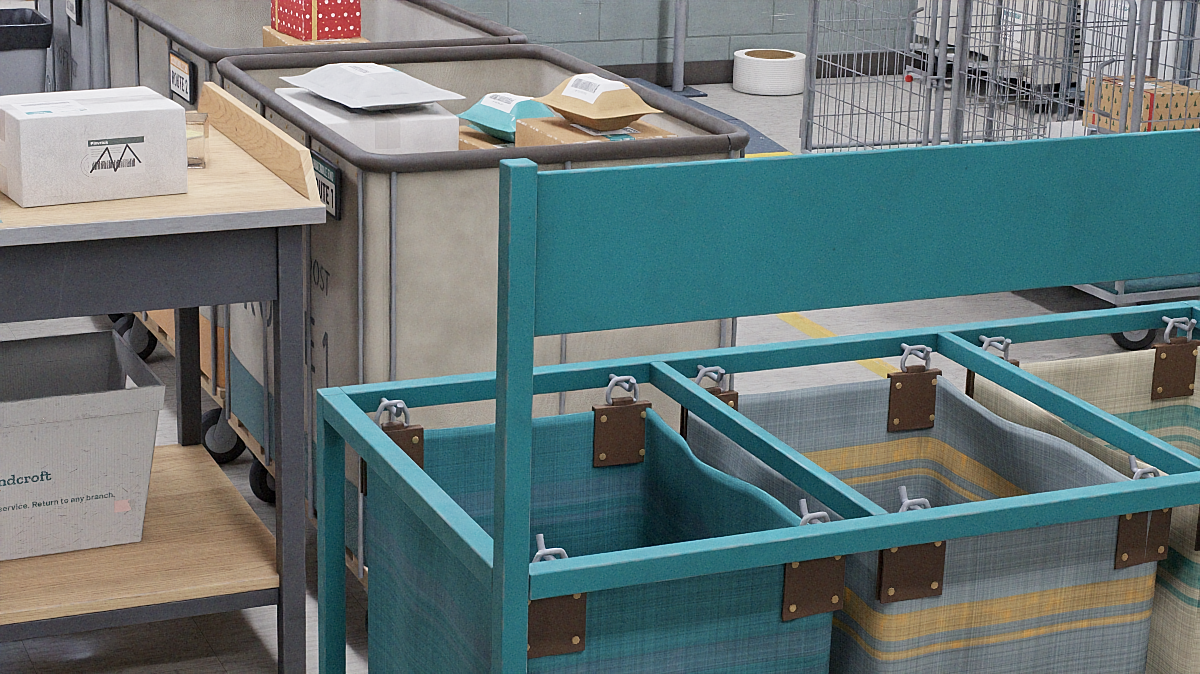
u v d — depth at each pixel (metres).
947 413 2.648
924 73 6.490
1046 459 2.471
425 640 2.252
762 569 2.095
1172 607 2.366
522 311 1.866
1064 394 2.464
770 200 1.941
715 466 2.475
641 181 1.886
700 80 9.493
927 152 1.991
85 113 3.497
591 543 2.532
